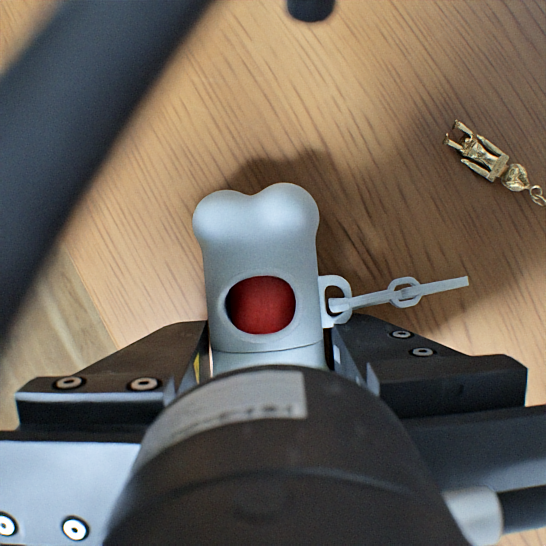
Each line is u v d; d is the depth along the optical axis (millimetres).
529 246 177
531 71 174
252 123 199
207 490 52
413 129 185
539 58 173
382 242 189
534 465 93
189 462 61
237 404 73
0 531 96
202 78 203
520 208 177
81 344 1138
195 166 205
